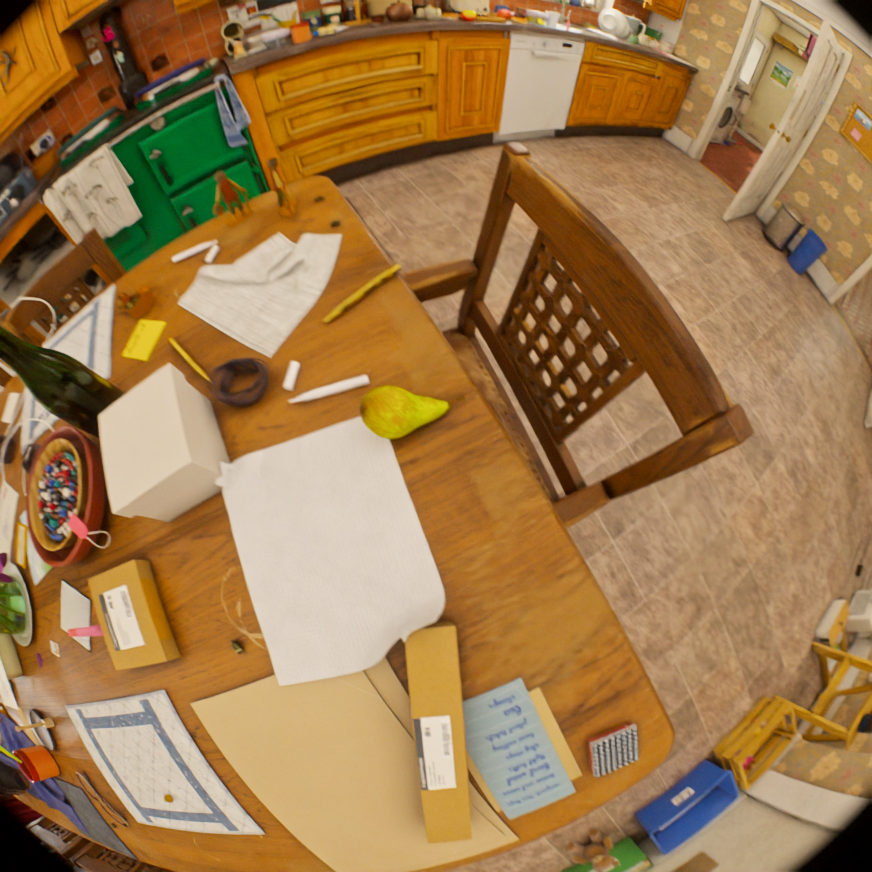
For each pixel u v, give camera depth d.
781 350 1.382
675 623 0.955
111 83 0.686
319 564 0.364
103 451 0.300
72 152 0.627
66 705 0.230
